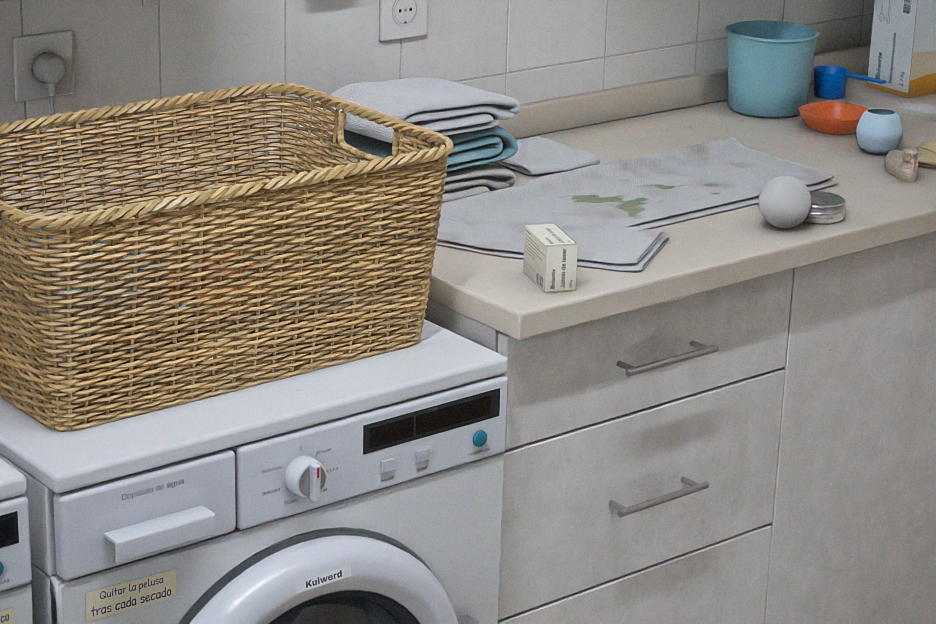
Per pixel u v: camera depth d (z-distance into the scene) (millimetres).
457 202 2880
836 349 2981
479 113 2917
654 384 2765
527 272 2665
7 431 2292
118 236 2228
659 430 2796
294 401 2393
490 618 2652
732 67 3444
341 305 2466
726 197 2979
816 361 2960
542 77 3295
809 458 3012
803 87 3437
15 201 2549
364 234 2448
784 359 2916
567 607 2781
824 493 3056
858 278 2967
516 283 2639
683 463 2845
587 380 2685
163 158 2663
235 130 2720
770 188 2853
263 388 2427
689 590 2927
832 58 3676
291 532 2409
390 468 2465
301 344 2453
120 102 2837
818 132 3362
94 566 2246
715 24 3500
